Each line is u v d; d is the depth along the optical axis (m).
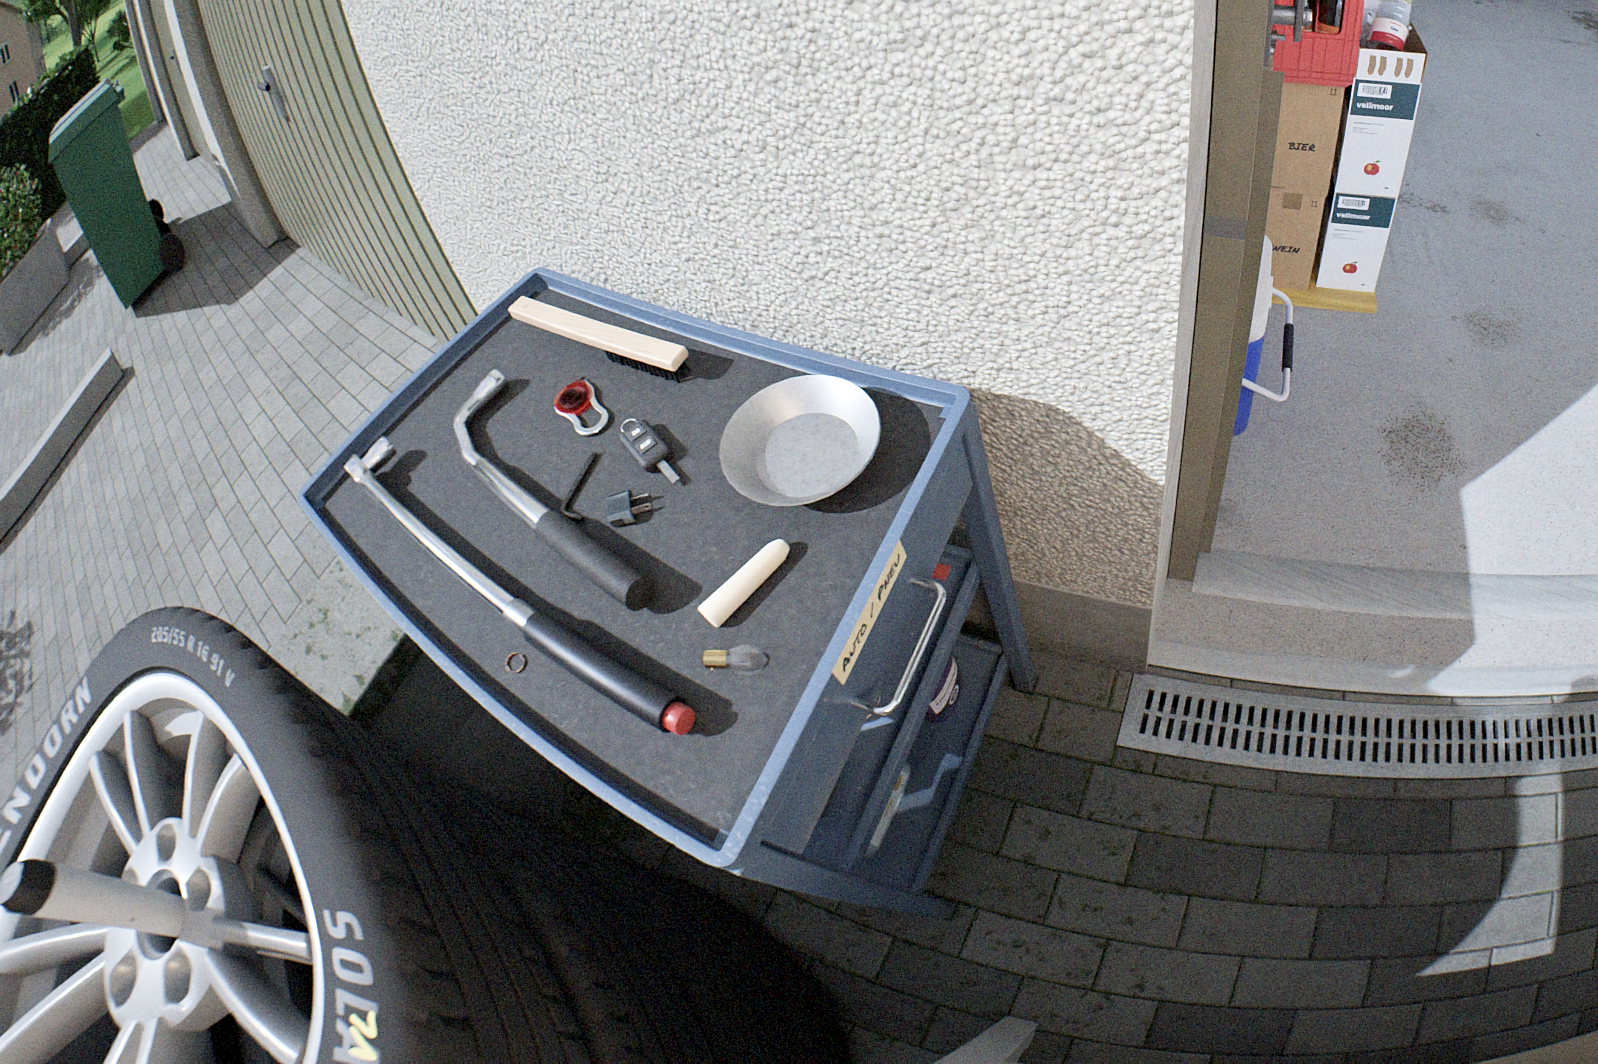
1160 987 0.539
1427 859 0.676
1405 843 0.711
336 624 0.471
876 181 0.625
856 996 0.493
